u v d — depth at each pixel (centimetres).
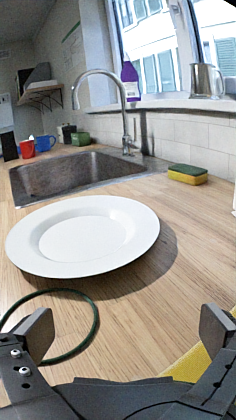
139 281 26.5
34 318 10.4
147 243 29.0
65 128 132.4
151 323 20.8
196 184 52.0
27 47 205.4
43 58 182.1
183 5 48.7
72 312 23.2
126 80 79.0
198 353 16.4
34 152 108.2
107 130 110.3
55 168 99.8
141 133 84.7
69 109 155.6
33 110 248.6
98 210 41.9
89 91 115.4
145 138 83.5
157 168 67.1
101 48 105.0
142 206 38.9
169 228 36.3
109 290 25.7
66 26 110.2
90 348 18.9
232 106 40.6
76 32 101.0
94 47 103.2
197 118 56.1
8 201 56.3
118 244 32.8
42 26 155.7
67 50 122.3
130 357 17.6
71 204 43.7
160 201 46.0
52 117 208.5
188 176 52.6
